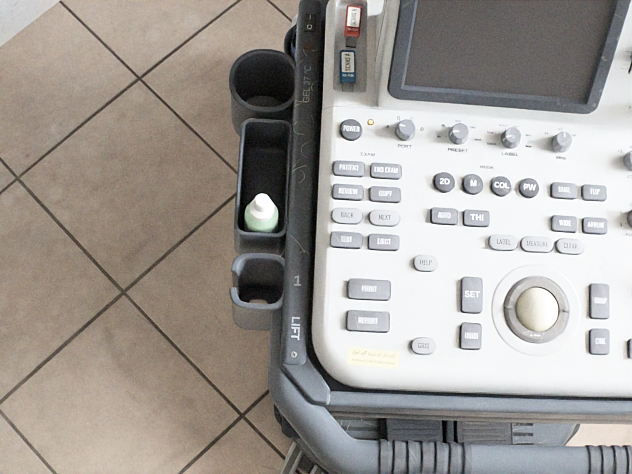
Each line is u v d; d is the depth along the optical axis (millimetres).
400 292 1077
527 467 1051
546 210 1107
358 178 1103
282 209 1197
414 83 1095
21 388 1796
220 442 1788
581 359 1071
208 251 1908
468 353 1066
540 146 1124
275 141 1207
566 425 1672
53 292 1862
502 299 1080
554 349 1071
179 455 1775
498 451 1056
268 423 1805
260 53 1195
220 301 1876
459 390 1073
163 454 1774
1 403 1785
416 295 1078
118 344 1836
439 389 1072
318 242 1094
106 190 1937
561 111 1113
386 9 1051
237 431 1797
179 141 1980
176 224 1922
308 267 1104
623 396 1086
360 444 1052
